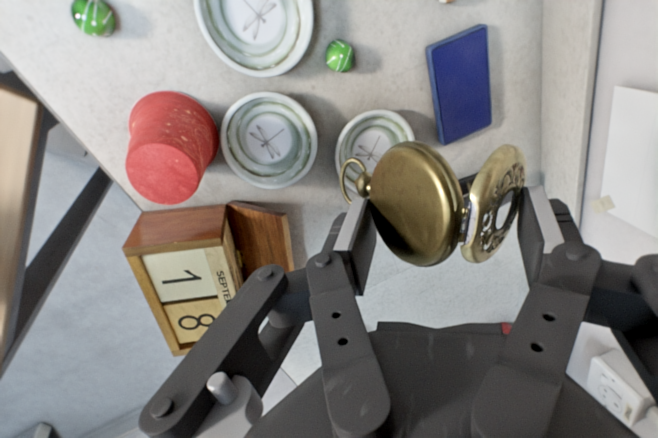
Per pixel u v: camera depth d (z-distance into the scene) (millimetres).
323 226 467
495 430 60
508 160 117
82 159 982
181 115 309
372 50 364
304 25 319
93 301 1394
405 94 399
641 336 97
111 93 322
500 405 63
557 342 73
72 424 1732
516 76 425
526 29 396
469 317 677
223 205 400
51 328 1408
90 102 322
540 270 111
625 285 93
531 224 116
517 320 78
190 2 302
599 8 337
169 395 88
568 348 71
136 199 381
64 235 700
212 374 90
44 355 1468
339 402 69
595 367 577
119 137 344
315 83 366
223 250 357
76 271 1306
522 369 69
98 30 281
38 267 612
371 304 578
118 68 314
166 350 1638
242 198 414
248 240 423
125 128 341
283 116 367
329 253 119
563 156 461
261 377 109
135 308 1465
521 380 65
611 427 65
